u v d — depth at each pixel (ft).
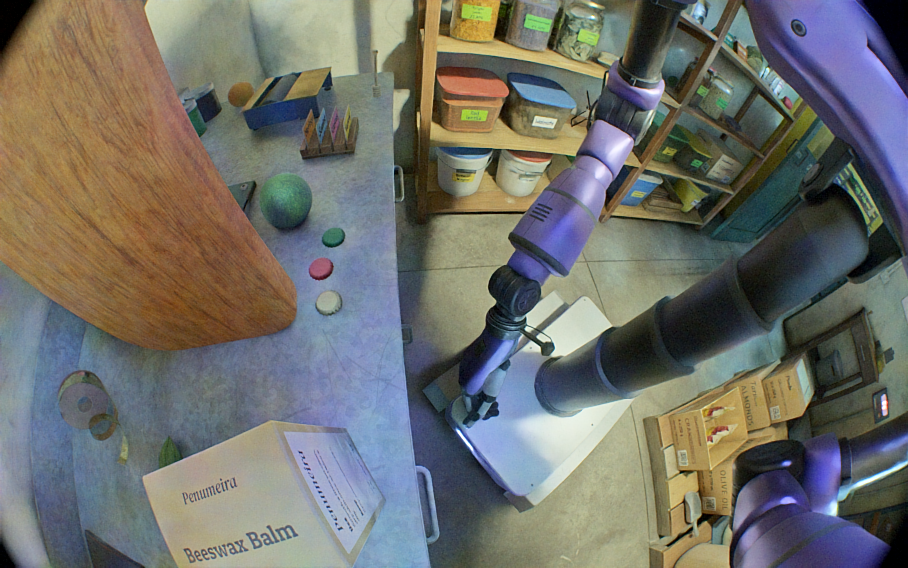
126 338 0.608
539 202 1.690
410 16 2.593
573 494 3.036
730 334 0.882
